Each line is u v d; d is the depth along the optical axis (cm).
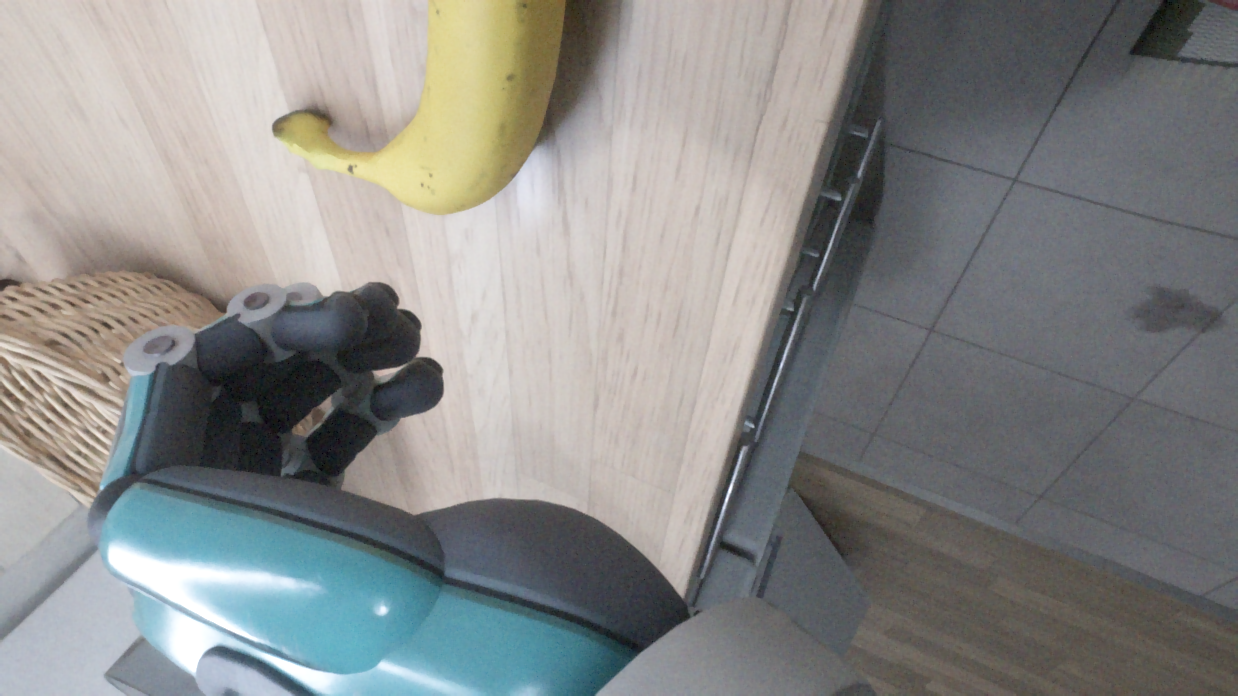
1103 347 127.7
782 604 175.4
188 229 37.8
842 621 184.7
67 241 44.5
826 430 170.3
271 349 11.4
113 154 36.0
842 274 116.4
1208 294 114.9
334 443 14.0
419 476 46.8
